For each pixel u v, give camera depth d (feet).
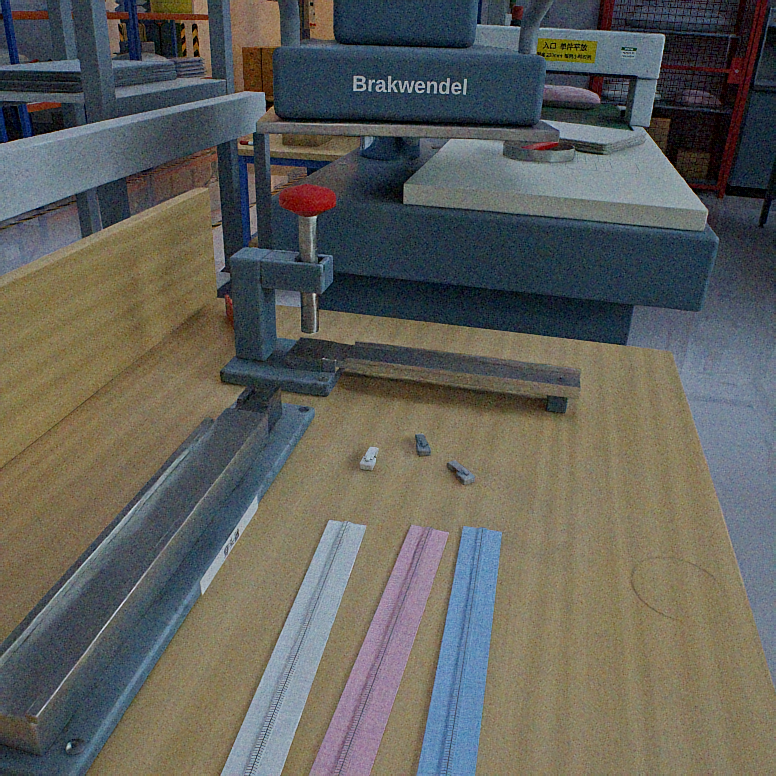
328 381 2.367
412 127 2.815
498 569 1.648
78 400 2.251
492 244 3.259
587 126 4.962
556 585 1.605
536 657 1.418
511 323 3.725
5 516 1.755
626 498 1.910
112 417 2.207
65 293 2.114
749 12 18.070
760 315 10.536
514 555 1.693
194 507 1.579
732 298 11.171
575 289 3.264
